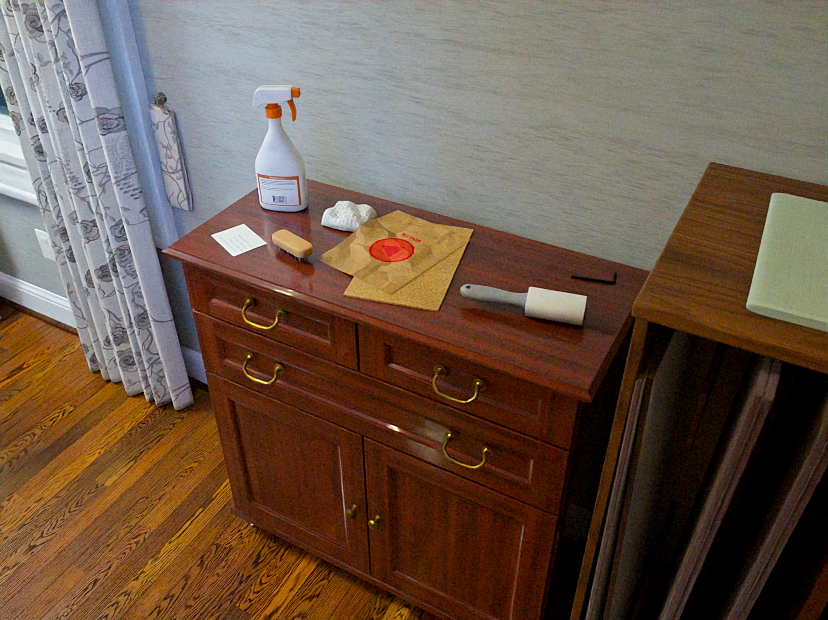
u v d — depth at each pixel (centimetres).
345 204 160.7
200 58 182.1
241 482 194.7
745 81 125.7
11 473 227.8
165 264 234.2
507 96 148.2
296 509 189.9
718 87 128.3
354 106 167.4
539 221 159.8
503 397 133.1
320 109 172.5
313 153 180.6
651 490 153.6
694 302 100.1
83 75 182.9
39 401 252.6
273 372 163.3
